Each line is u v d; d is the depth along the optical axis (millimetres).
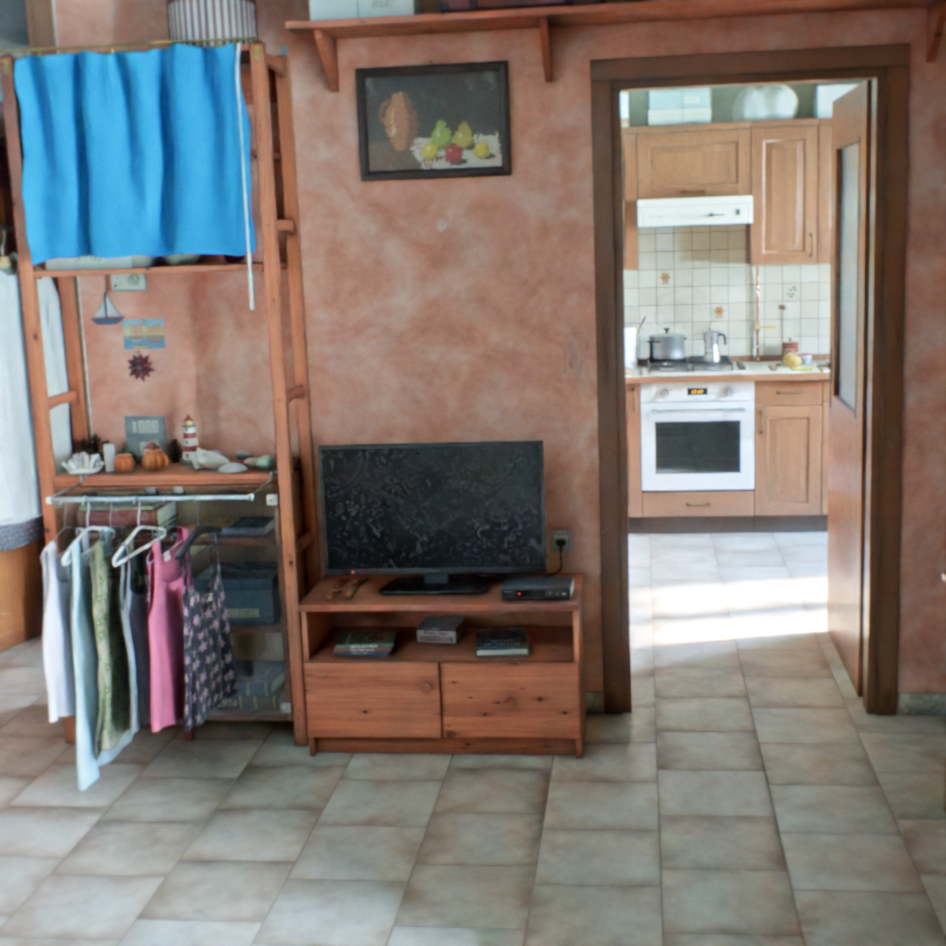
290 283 4535
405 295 4545
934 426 4423
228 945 3274
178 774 4332
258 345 4635
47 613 4064
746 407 7165
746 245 7543
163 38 4480
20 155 4268
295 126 4483
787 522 7317
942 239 4313
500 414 4582
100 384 4726
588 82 4349
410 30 4284
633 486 7313
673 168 7225
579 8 4053
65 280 4623
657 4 4026
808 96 7404
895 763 4207
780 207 7198
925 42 4211
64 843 3865
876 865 3553
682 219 7141
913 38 4212
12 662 5560
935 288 4343
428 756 4403
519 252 4475
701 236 7585
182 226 4145
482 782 4181
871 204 4380
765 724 4570
